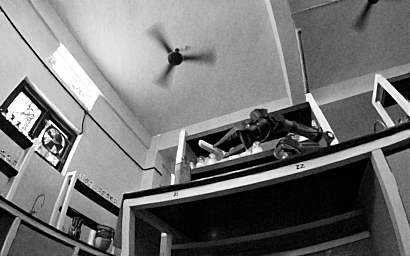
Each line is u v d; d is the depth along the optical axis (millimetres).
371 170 676
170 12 2951
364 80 3556
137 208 894
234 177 789
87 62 3347
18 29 2148
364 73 3606
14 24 2086
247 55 3463
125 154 3839
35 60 2391
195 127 4480
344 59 3430
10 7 2017
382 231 626
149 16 2980
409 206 506
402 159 580
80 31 3059
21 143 1718
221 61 3546
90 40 3187
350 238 770
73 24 2961
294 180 817
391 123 1332
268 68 3629
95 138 3224
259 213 1032
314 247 814
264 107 4113
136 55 3433
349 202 1014
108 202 2532
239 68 3639
